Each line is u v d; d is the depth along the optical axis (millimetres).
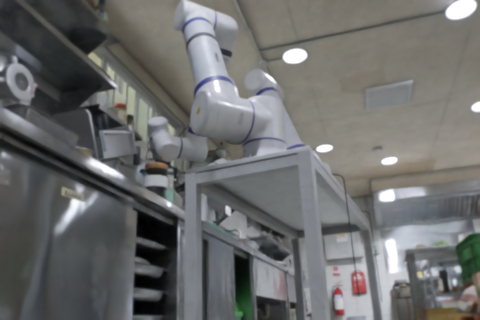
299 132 4556
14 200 1041
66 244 1199
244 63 3315
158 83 3539
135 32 2918
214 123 1402
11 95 1305
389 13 2831
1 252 982
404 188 5969
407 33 3037
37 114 1170
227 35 1889
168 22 2836
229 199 1607
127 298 1456
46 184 1156
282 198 1723
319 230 1182
